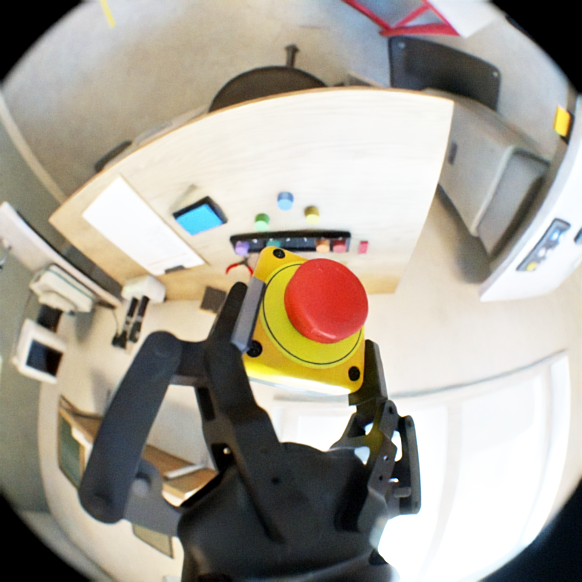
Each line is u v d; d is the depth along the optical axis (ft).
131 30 0.767
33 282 1.670
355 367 0.333
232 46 1.491
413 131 0.692
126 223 1.296
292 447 0.183
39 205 2.564
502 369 1.343
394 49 1.266
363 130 0.748
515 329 1.463
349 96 0.617
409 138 0.729
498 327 1.556
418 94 0.529
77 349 2.646
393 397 1.586
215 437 0.180
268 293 0.344
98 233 1.396
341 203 1.145
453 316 1.778
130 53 1.153
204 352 0.208
